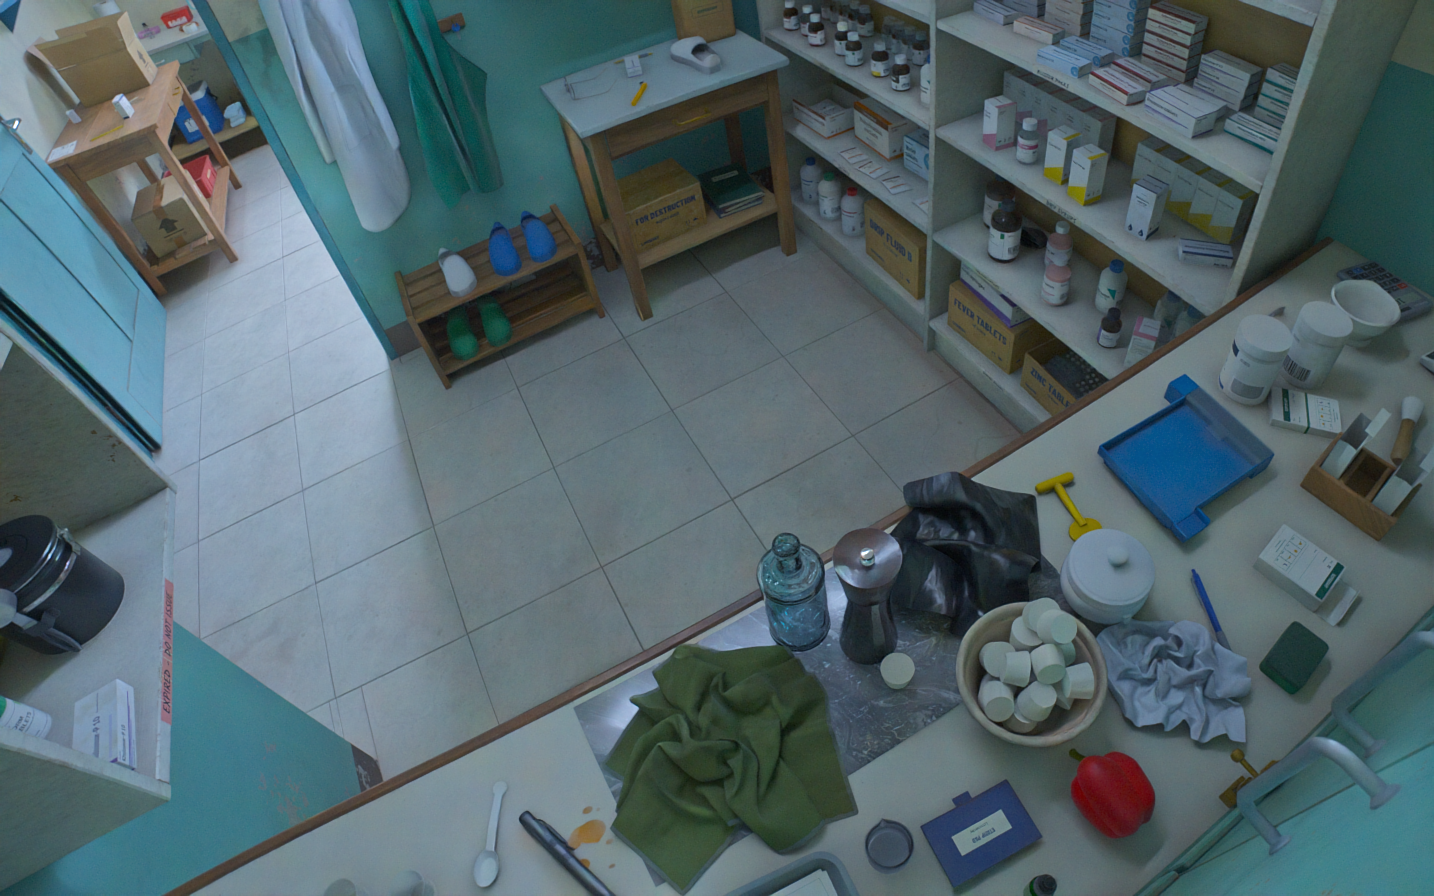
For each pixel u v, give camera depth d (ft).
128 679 2.510
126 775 2.114
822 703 2.802
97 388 7.631
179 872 2.980
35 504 2.901
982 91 6.270
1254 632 2.746
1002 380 7.141
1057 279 5.993
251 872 2.497
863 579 2.484
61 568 2.513
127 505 3.135
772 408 7.843
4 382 2.576
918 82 6.886
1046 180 5.585
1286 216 3.982
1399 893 0.701
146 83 10.751
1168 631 2.765
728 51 7.988
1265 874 1.202
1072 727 2.421
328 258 10.923
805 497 7.050
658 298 9.255
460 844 2.541
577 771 2.715
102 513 3.089
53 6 11.477
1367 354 3.644
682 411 7.950
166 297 10.898
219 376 9.303
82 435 2.847
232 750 3.792
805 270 9.309
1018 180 5.625
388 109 7.315
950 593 2.922
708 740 2.678
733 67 7.675
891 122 7.703
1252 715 2.527
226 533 7.426
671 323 8.913
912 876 2.340
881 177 7.771
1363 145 3.907
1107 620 2.727
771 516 6.948
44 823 2.024
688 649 3.005
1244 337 3.337
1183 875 1.998
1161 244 4.944
